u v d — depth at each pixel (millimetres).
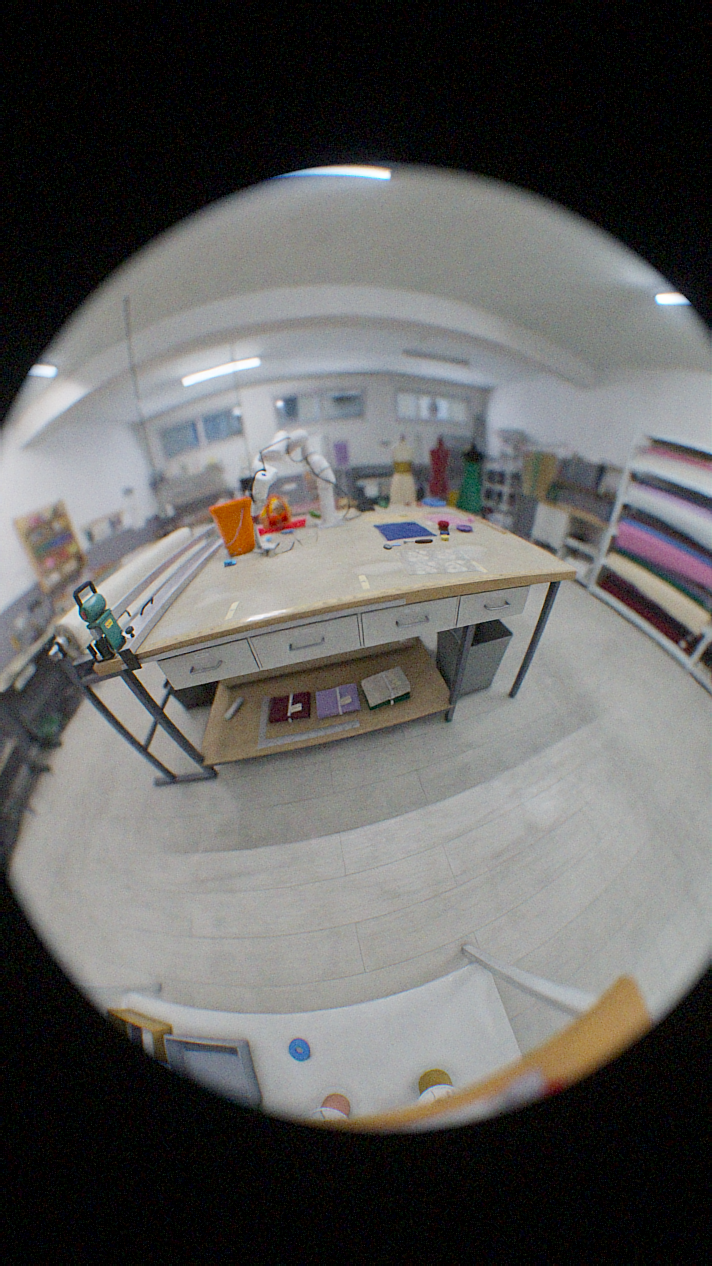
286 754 1313
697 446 914
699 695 1301
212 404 2946
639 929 461
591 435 2299
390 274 1009
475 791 1125
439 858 907
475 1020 342
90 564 1948
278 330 1342
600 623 2187
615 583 2346
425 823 1030
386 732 1421
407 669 1577
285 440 1044
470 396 4013
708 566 1184
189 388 2220
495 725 1408
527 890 749
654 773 975
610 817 884
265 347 1903
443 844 951
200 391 2470
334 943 660
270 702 1398
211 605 795
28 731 924
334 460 4269
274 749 1166
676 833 685
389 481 4212
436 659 1767
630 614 2141
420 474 4652
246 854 896
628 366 1349
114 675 648
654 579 1788
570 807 978
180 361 1497
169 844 853
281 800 1112
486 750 1291
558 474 2948
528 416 3219
